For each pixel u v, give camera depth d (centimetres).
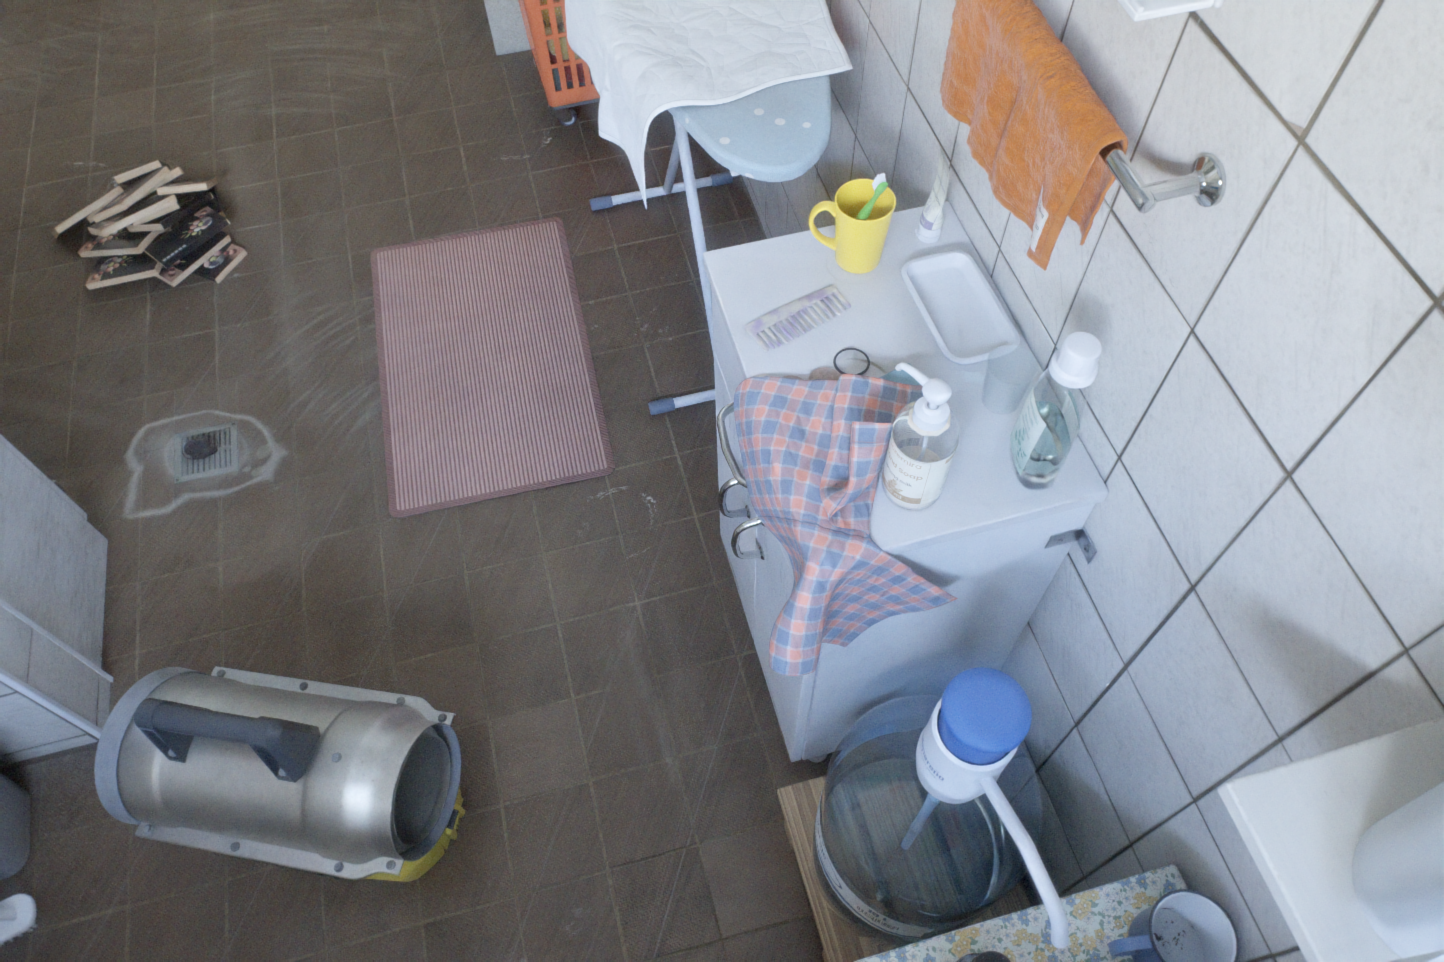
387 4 295.5
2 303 237.1
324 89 275.8
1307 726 87.4
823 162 185.6
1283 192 75.5
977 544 115.0
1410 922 60.3
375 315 233.0
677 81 138.3
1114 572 114.6
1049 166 91.6
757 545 148.6
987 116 100.5
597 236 245.7
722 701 184.4
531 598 195.7
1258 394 83.6
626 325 231.0
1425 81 61.9
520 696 185.5
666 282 237.7
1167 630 106.2
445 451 213.2
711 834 172.3
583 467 210.6
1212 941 106.6
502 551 201.1
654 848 171.2
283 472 211.5
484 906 166.8
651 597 195.5
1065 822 146.4
